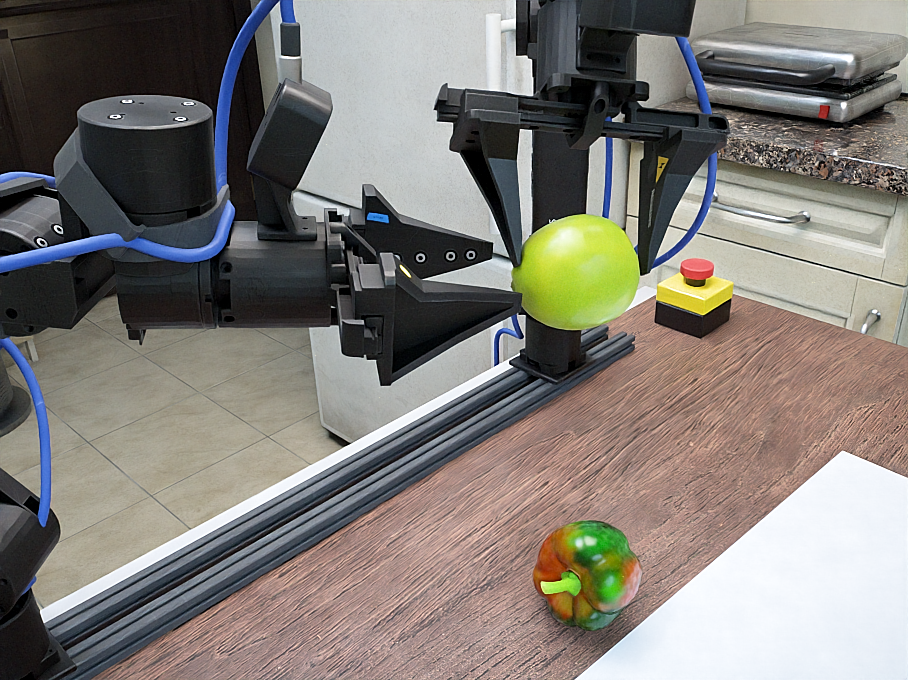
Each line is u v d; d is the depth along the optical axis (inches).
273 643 26.10
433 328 17.79
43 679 23.84
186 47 117.17
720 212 58.26
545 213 33.31
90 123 15.67
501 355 60.94
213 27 118.74
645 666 24.88
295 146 16.49
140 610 26.36
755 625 26.08
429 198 63.37
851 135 53.66
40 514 22.61
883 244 51.48
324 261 17.66
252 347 106.05
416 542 29.88
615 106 19.48
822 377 38.58
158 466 84.87
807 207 53.89
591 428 35.65
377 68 62.29
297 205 75.82
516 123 18.18
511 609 27.01
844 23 64.68
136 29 111.46
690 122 20.13
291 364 101.99
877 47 54.50
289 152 16.52
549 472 33.13
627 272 18.66
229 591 27.82
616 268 18.50
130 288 17.04
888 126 55.25
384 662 25.34
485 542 29.77
